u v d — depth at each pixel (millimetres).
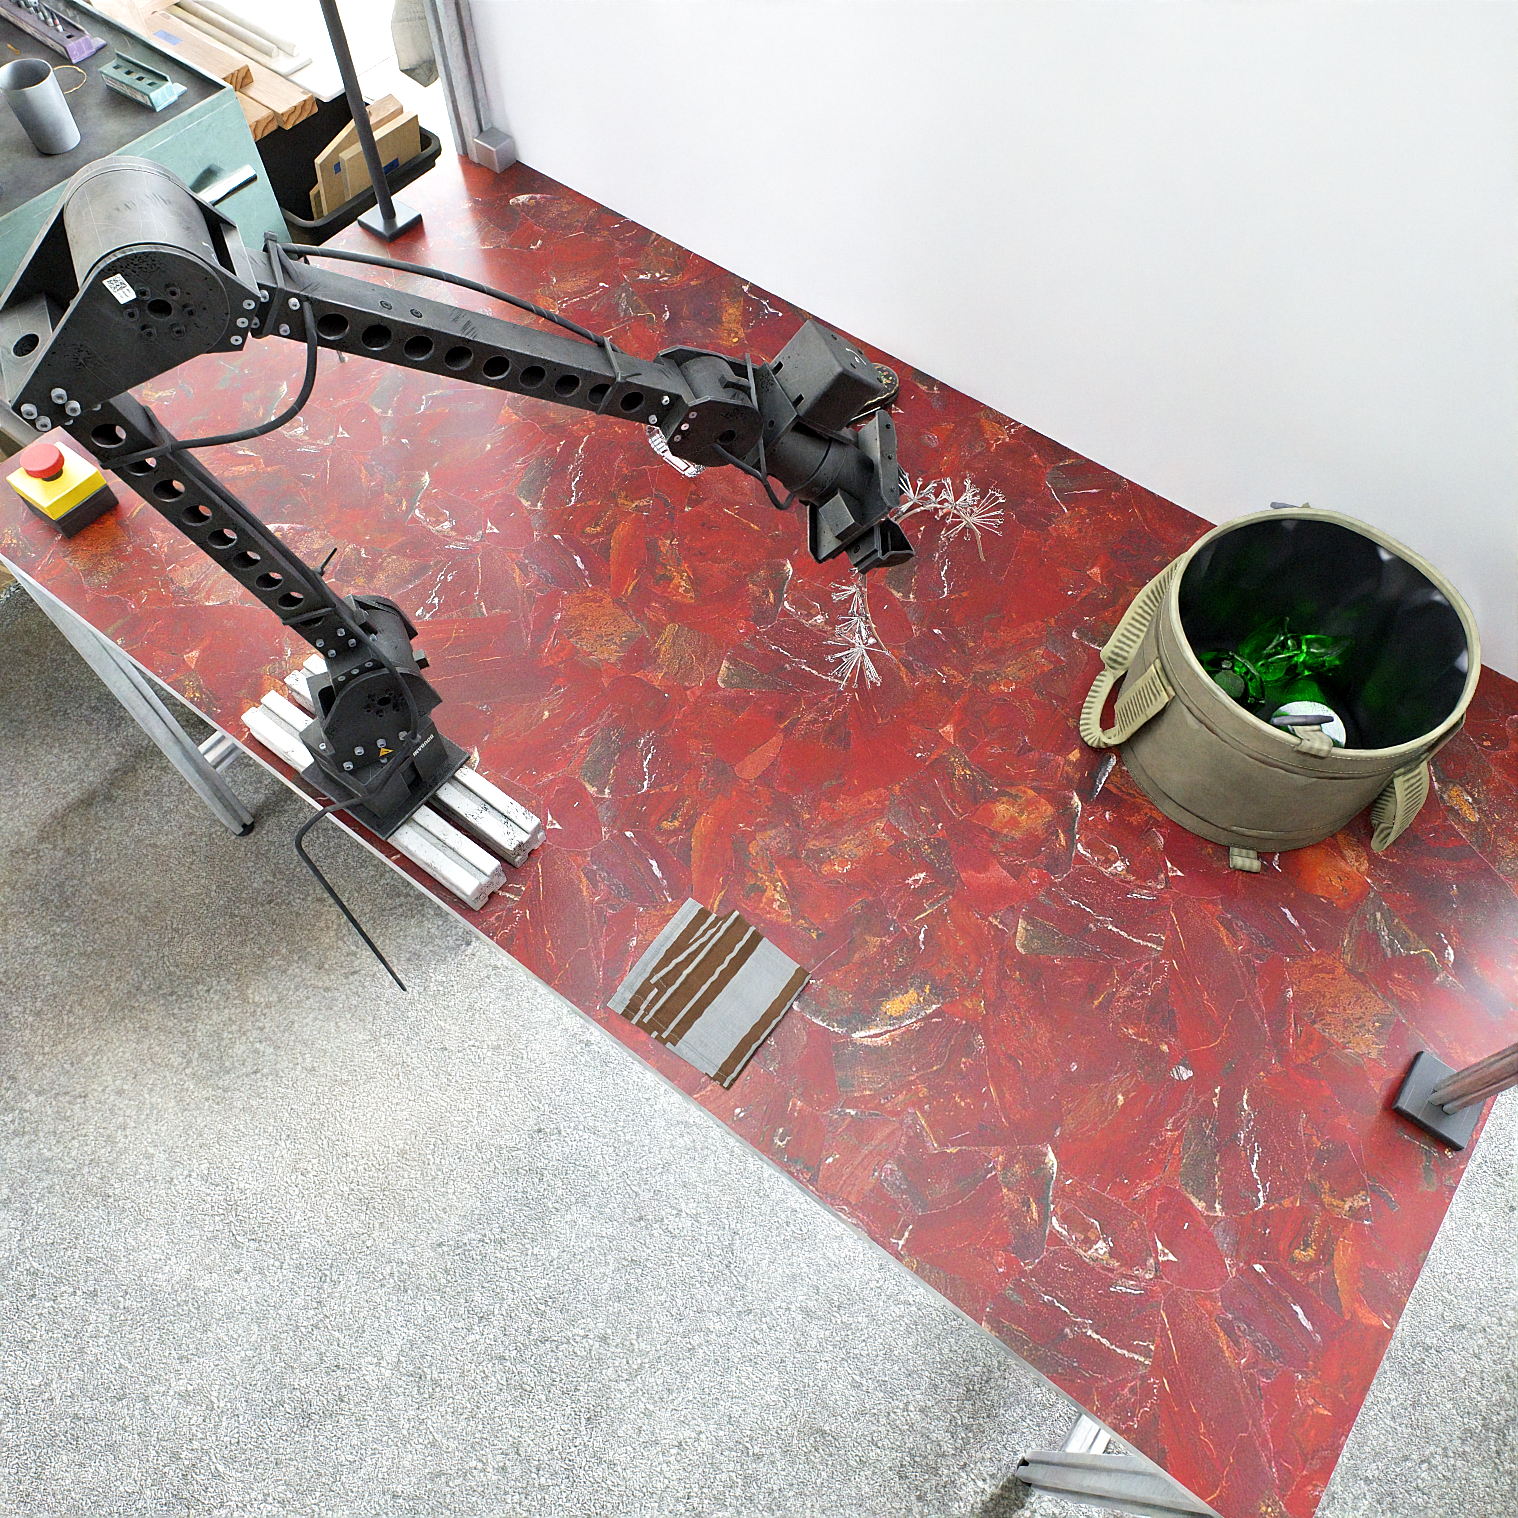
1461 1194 1753
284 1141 1768
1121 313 1208
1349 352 1087
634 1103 1802
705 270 1525
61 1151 1756
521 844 1081
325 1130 1776
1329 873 1115
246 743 1168
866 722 1190
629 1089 1813
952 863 1114
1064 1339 915
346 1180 1741
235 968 1899
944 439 1384
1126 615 1198
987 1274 938
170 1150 1759
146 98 1673
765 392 924
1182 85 1012
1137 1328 920
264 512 1315
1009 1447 1585
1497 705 1211
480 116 1591
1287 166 1005
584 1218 1720
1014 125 1135
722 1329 1650
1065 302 1240
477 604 1256
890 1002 1047
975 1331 1653
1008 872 1111
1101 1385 900
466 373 762
